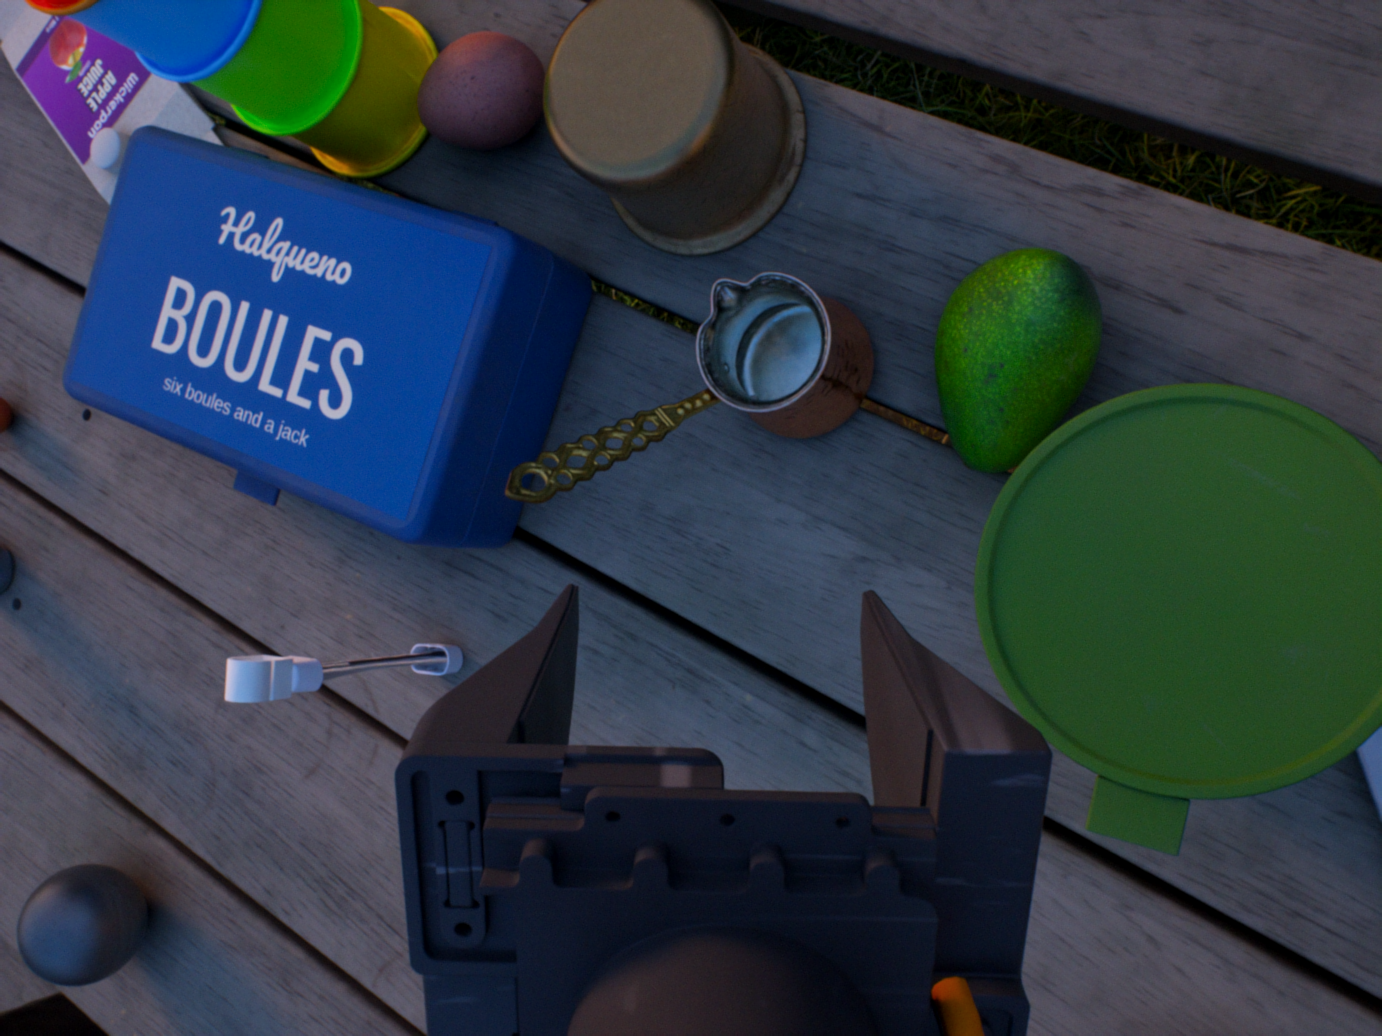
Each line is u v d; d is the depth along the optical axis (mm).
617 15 526
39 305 800
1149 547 413
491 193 661
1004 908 224
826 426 565
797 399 510
